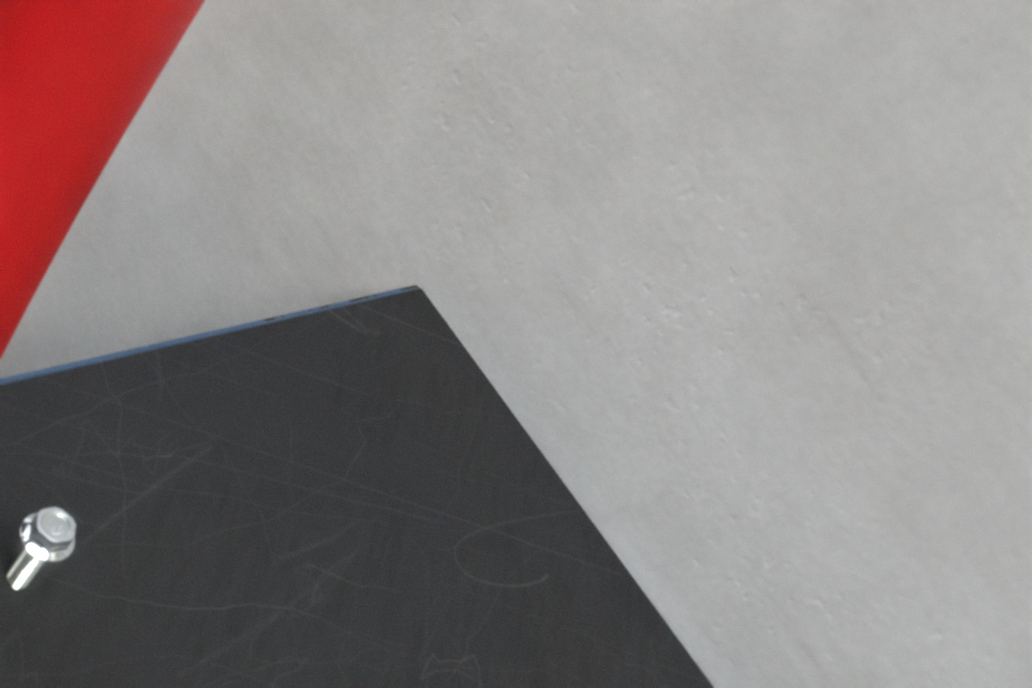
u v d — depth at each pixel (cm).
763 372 49.8
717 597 52.5
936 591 47.5
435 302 57.7
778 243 48.6
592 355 53.8
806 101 47.2
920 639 48.2
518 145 54.0
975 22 43.6
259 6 60.4
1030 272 44.0
